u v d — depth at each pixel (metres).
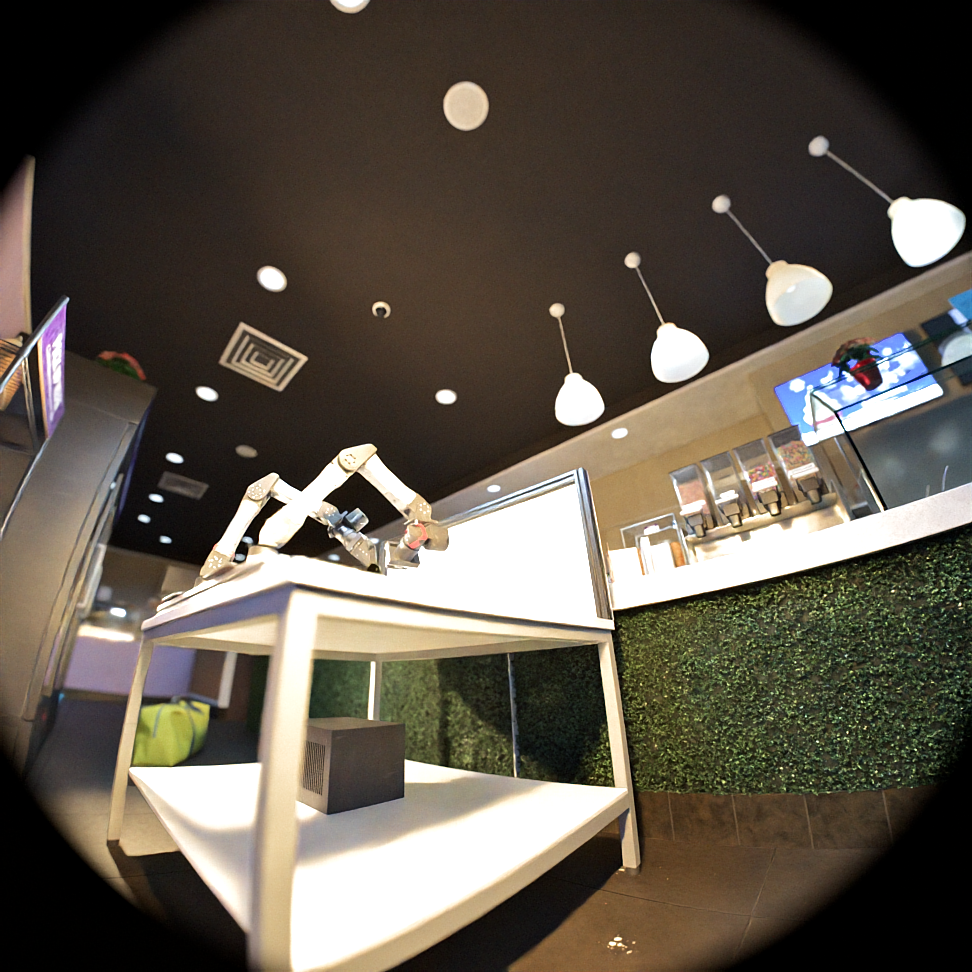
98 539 1.923
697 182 1.912
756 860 0.783
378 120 1.639
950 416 1.947
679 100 1.557
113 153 1.552
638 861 0.853
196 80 1.362
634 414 3.512
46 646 1.214
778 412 2.779
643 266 2.408
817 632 0.973
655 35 1.323
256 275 2.338
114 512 2.532
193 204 1.880
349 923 0.389
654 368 1.913
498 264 2.393
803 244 2.193
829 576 1.000
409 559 1.101
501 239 2.242
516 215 2.111
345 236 2.169
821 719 0.881
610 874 0.851
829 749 0.837
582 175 1.910
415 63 1.436
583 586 1.310
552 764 1.352
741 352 2.968
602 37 1.348
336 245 2.215
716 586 1.149
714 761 1.018
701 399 3.353
